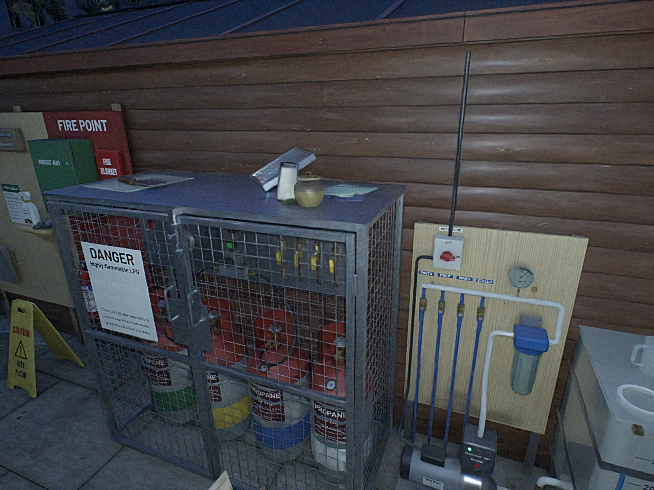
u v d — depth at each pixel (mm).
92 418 2366
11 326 2580
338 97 1751
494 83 1507
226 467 2029
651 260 1502
